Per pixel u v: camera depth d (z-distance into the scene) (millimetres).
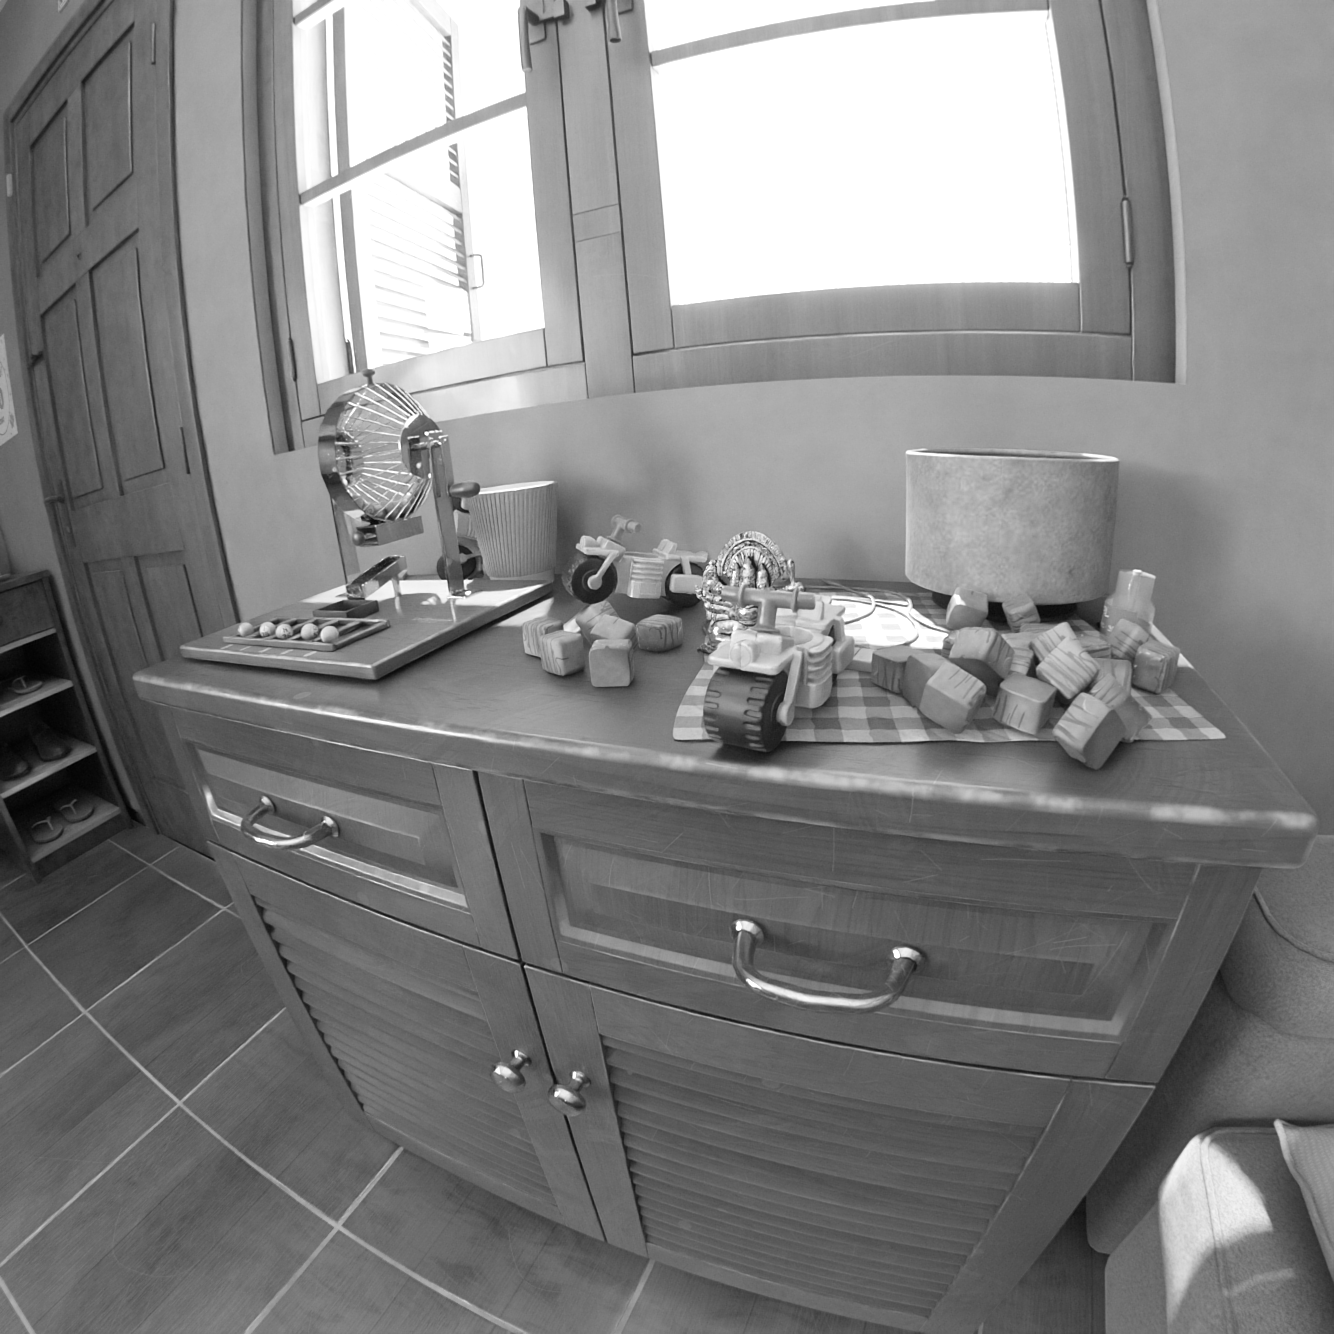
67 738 1716
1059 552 426
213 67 717
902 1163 398
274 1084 937
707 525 711
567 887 418
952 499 454
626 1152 527
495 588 656
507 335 749
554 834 395
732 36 522
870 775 293
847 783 293
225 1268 616
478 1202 761
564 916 427
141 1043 984
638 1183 544
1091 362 522
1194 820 231
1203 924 252
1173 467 500
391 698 432
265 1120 865
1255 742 271
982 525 442
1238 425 460
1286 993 353
